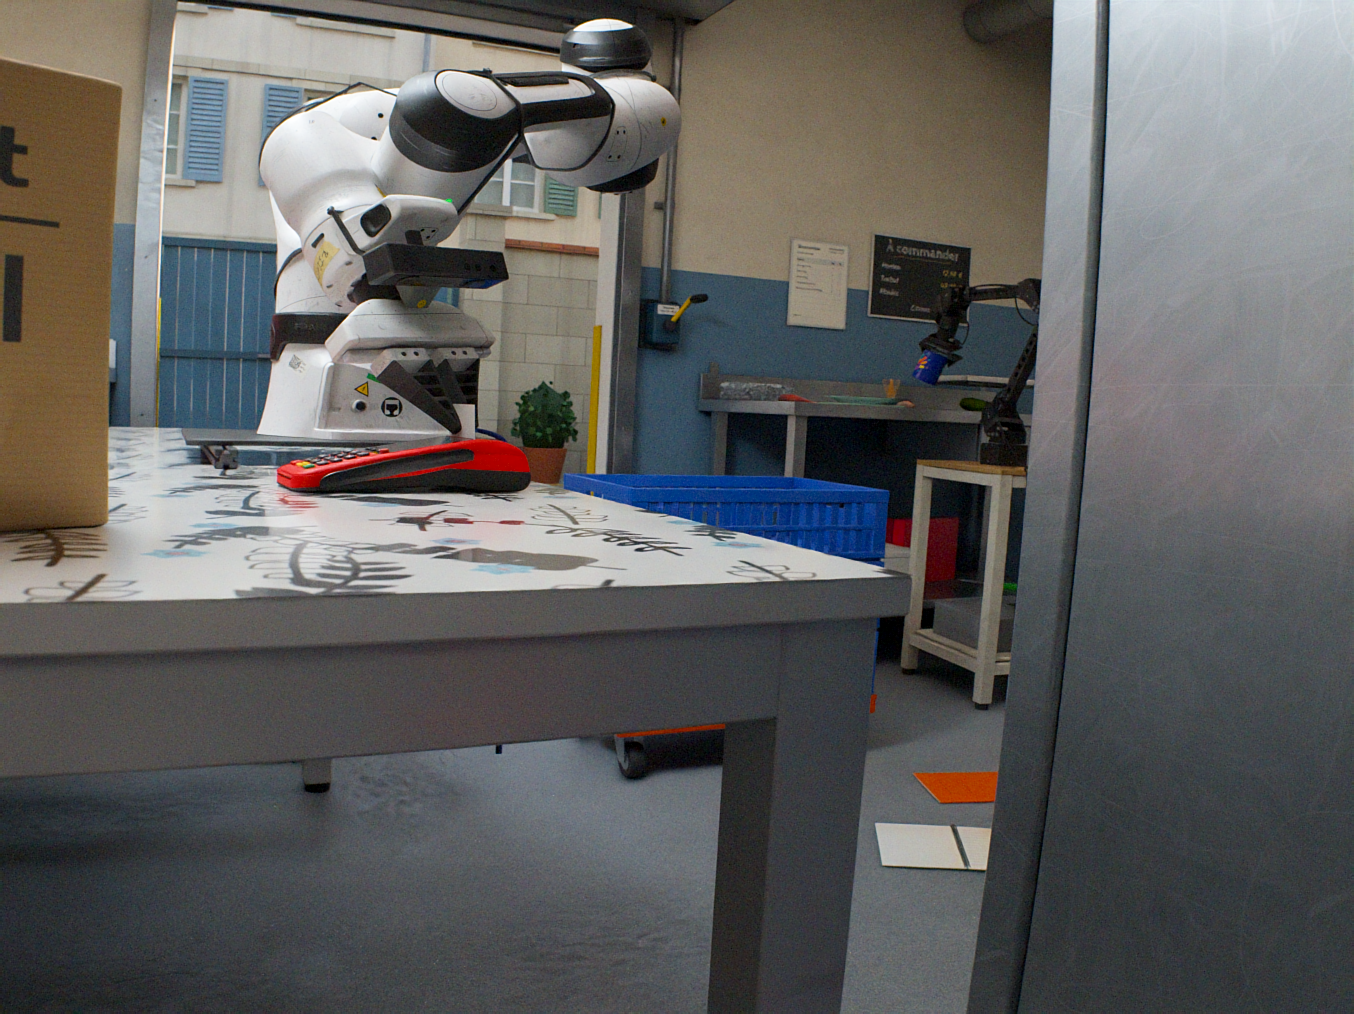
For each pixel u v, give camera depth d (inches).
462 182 35.42
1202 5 27.04
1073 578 32.60
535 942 58.42
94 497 20.07
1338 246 23.92
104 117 19.24
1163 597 28.84
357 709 15.30
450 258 32.61
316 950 55.60
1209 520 27.48
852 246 144.26
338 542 19.84
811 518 89.78
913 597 124.88
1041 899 32.76
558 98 37.73
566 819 77.13
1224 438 27.04
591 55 46.04
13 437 18.61
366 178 34.50
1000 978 34.41
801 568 19.24
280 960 54.15
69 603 13.11
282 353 43.50
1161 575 28.91
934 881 68.68
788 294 141.02
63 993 48.24
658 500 83.58
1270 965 25.16
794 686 18.59
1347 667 23.79
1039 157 156.17
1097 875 30.70
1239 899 26.18
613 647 16.99
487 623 15.61
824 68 139.24
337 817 74.68
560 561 18.80
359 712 15.32
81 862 63.34
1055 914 32.18
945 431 134.41
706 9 124.77
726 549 21.43
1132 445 29.86
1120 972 29.67
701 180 133.86
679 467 137.41
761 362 140.54
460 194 36.04
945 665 131.63
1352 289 23.64
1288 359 25.28
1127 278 29.92
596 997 52.90
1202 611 27.65
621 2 123.45
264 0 107.21
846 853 19.58
